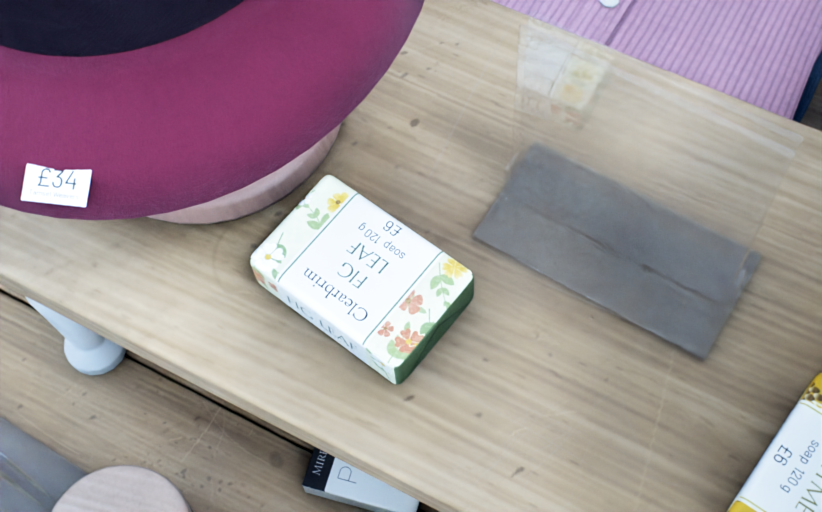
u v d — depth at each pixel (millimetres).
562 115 606
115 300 572
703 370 543
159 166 432
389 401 544
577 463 527
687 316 555
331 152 603
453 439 535
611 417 536
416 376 548
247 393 549
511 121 605
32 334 841
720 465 524
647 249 571
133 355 830
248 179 440
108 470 686
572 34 627
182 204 437
